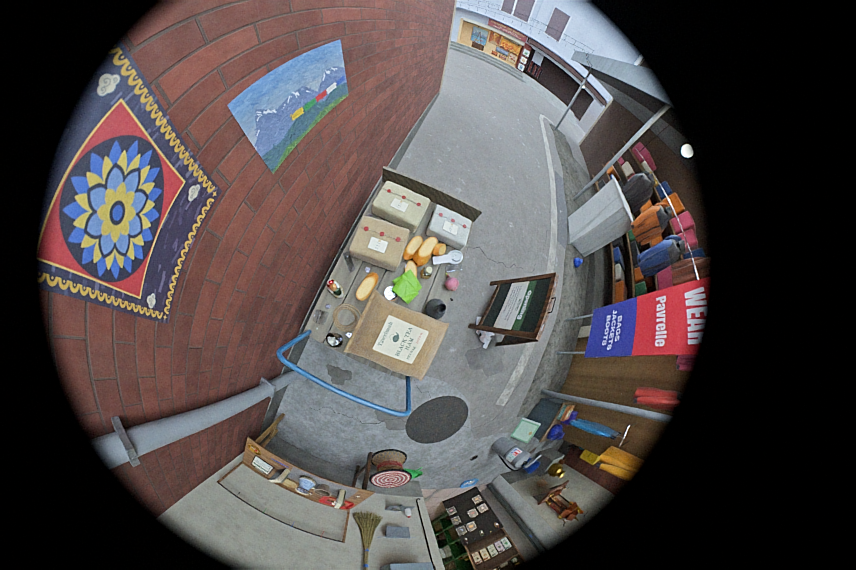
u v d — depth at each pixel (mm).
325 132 624
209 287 410
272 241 656
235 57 118
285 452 1020
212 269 407
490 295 1620
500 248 1725
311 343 1538
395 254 977
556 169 1930
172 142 136
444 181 1891
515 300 1191
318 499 474
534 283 1078
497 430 1188
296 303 1079
